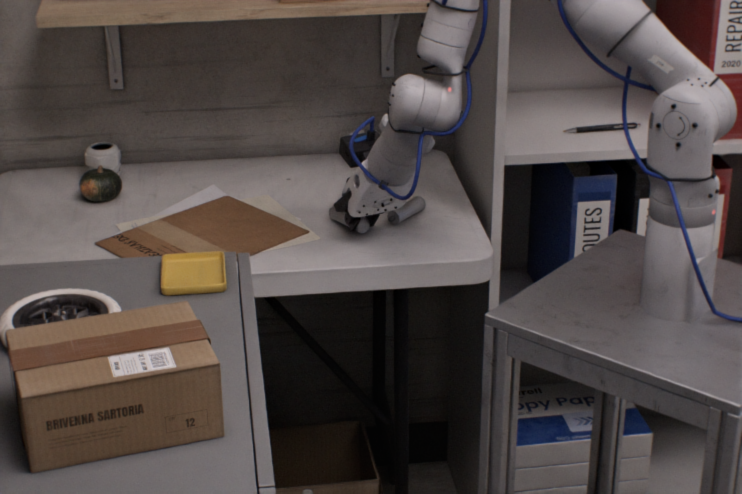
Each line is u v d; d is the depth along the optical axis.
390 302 2.737
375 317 2.616
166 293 1.865
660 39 1.807
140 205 2.358
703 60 2.271
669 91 1.760
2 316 1.756
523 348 1.877
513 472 2.017
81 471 1.487
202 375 1.504
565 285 1.979
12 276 1.927
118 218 2.308
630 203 2.357
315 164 2.527
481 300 2.424
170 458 1.509
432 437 2.885
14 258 2.168
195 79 2.489
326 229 2.261
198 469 1.489
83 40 2.432
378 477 2.515
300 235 2.235
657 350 1.803
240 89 2.507
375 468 2.539
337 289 2.145
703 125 1.742
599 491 2.322
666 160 1.790
